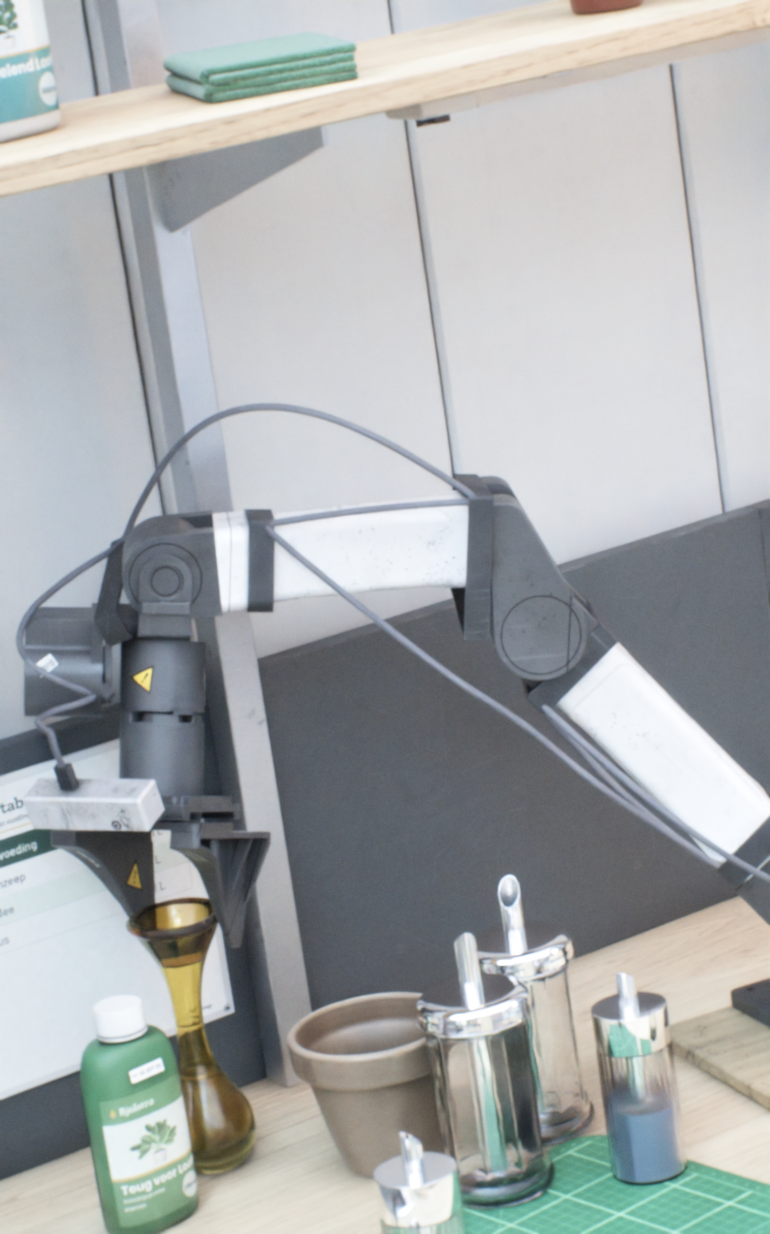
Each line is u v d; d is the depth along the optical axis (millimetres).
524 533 2366
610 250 2739
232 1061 2594
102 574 2526
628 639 2748
